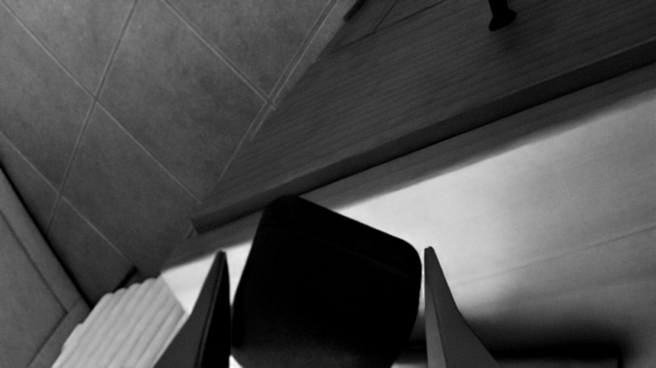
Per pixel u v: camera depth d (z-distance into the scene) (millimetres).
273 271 213
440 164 359
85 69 1394
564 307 383
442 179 359
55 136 1491
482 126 372
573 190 351
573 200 353
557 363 381
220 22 1298
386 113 421
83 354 1273
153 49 1346
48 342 1575
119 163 1492
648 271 365
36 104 1460
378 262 232
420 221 372
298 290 212
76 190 1554
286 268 213
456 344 212
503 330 397
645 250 360
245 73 1340
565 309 384
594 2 412
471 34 463
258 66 1329
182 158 1456
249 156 479
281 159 443
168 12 1304
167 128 1427
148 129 1437
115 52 1366
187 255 418
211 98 1377
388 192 367
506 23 445
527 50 399
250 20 1288
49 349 1573
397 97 433
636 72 343
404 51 499
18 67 1422
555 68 364
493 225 366
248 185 435
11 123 1499
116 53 1366
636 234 357
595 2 411
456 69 425
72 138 1485
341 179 406
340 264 223
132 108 1419
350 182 390
